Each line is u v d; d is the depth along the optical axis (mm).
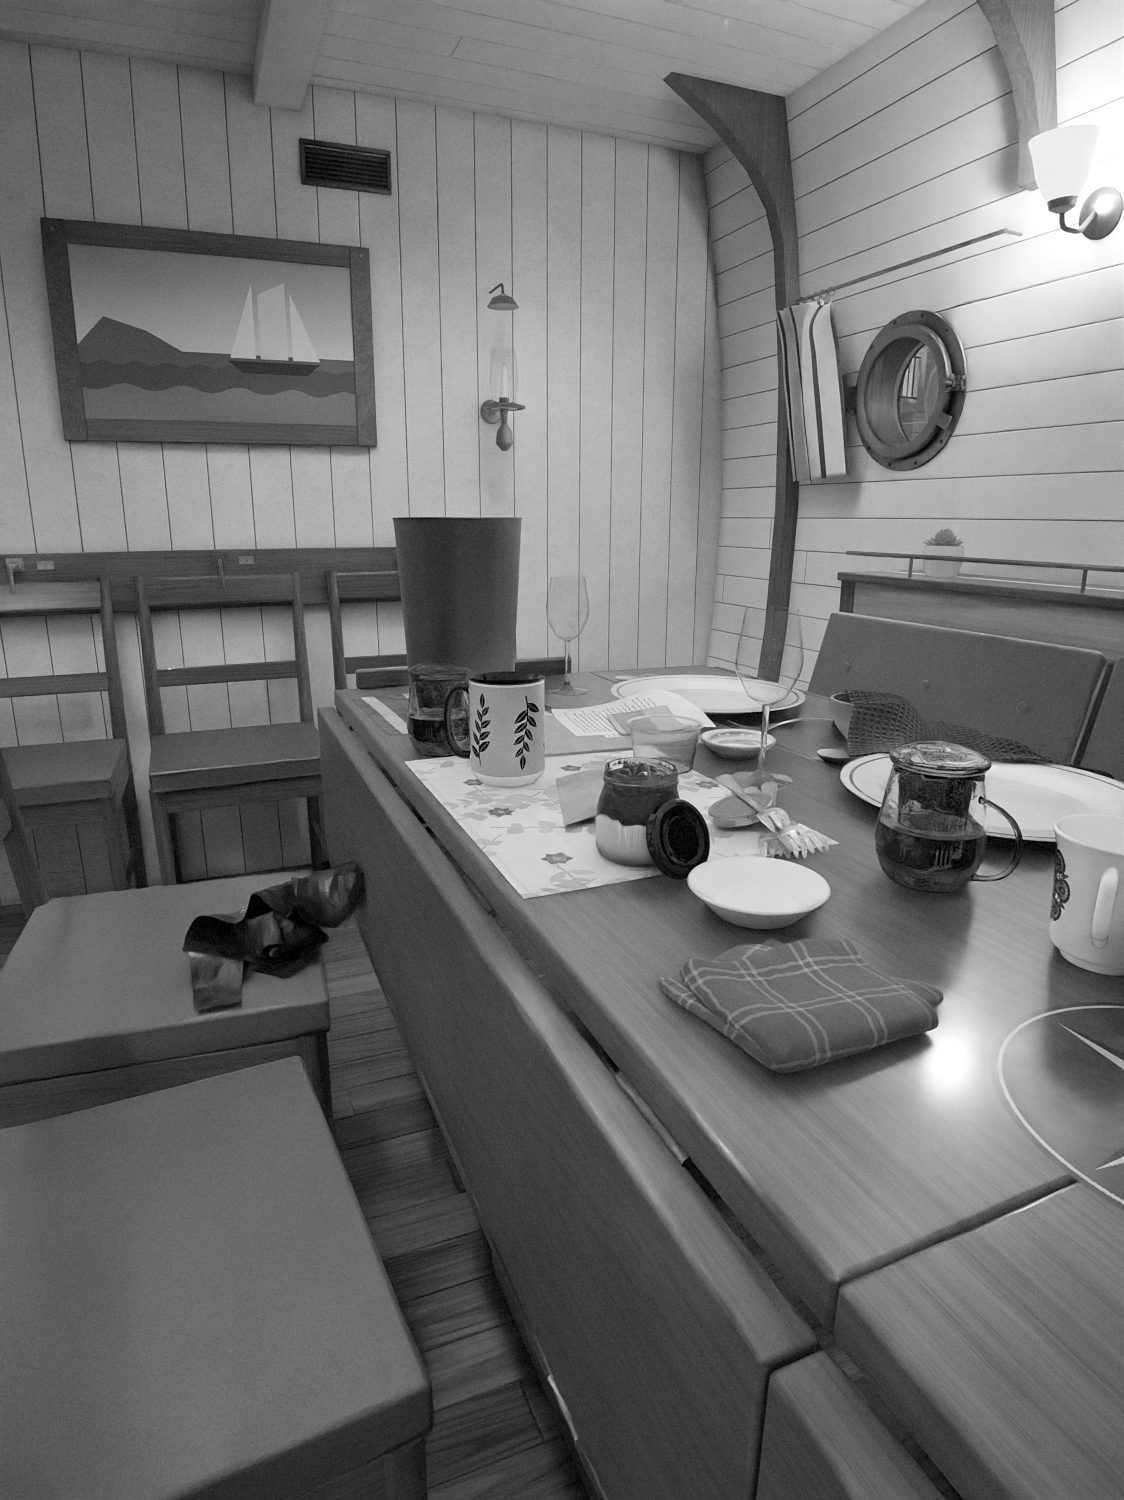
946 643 1658
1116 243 1569
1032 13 1538
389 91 2212
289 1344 592
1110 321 1613
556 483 2686
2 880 2343
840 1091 456
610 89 2209
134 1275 645
